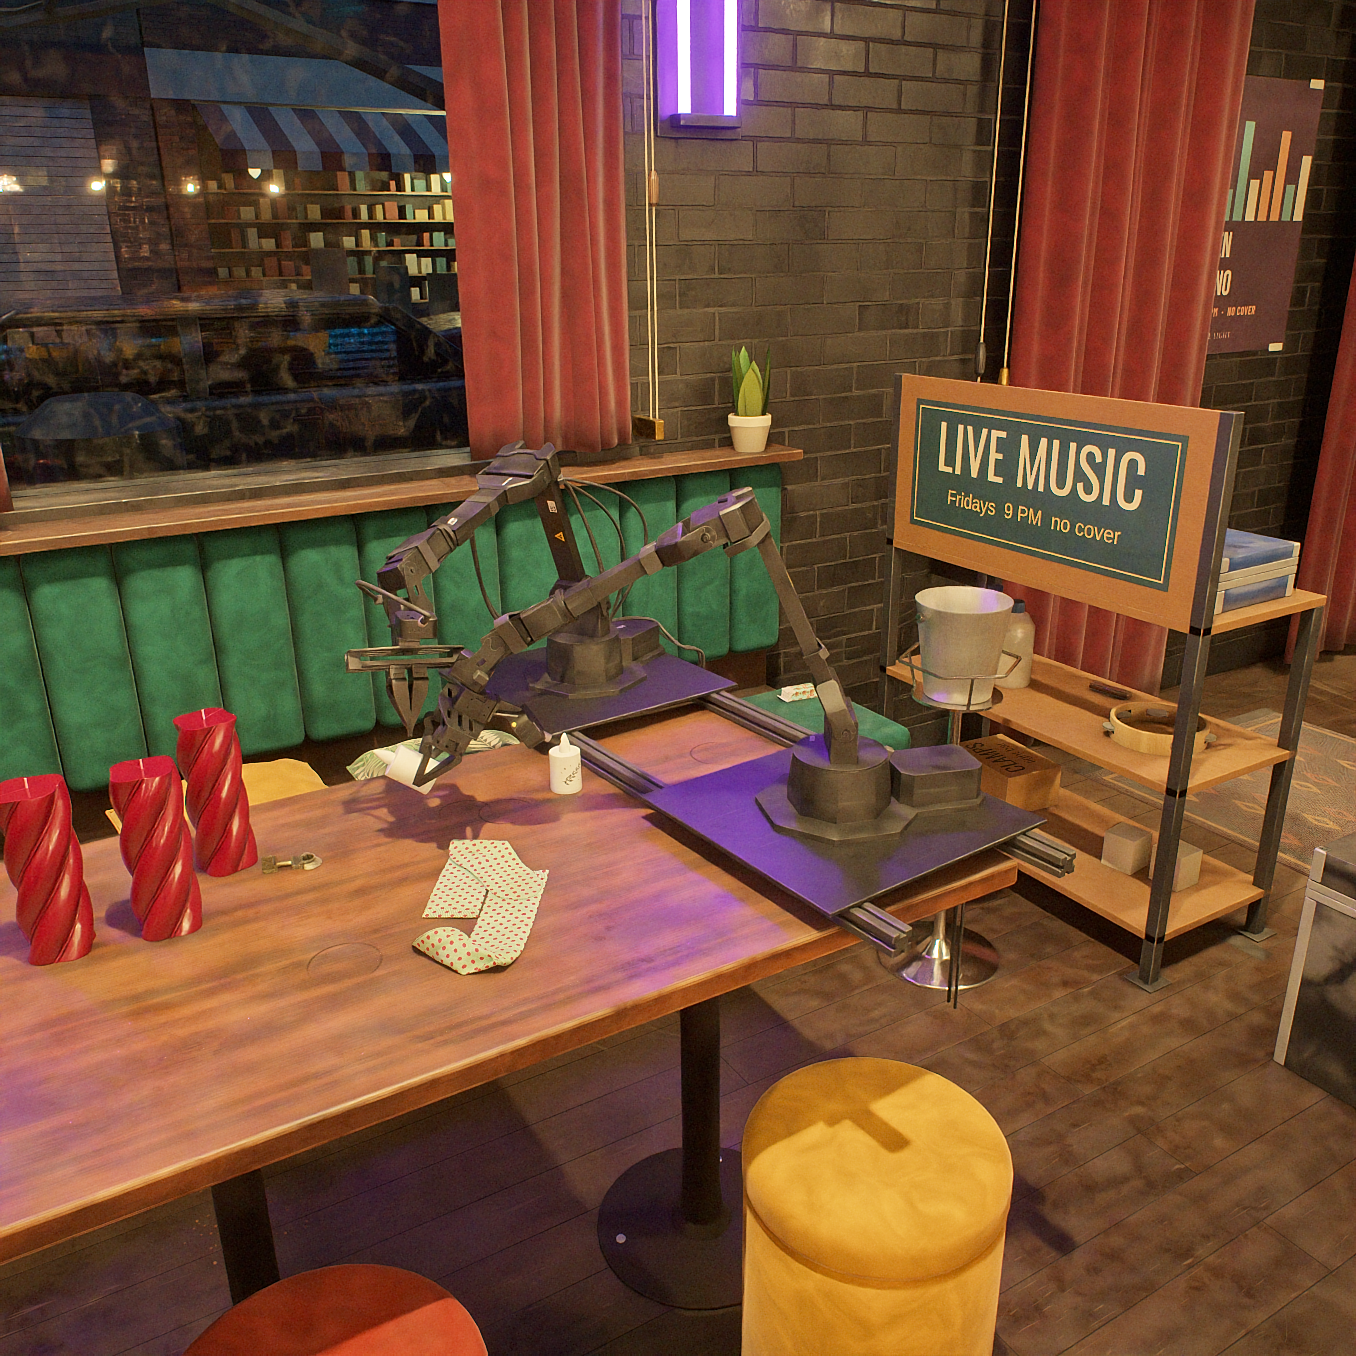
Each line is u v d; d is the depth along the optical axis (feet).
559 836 5.142
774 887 4.708
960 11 9.527
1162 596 7.488
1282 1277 5.870
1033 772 9.747
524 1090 7.250
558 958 4.254
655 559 4.653
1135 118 10.012
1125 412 7.467
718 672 10.093
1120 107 9.952
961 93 9.765
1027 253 10.067
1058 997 8.078
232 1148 3.380
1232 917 9.008
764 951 4.284
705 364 9.257
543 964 4.220
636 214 8.593
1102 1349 5.500
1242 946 8.631
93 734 7.356
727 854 4.946
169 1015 3.964
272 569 7.636
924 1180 4.536
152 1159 3.332
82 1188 3.231
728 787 5.310
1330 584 13.925
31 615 7.063
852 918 4.352
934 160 9.822
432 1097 3.687
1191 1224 6.194
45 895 4.169
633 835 5.142
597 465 8.779
